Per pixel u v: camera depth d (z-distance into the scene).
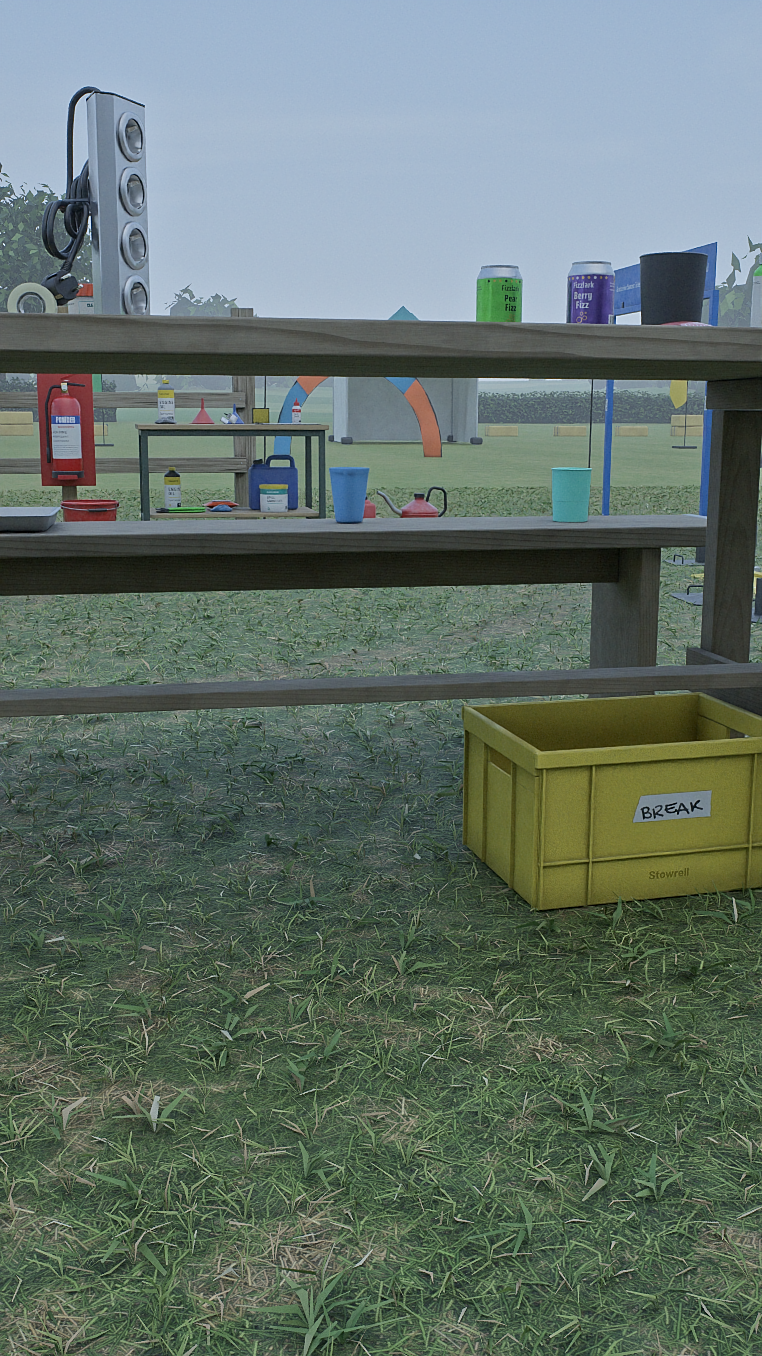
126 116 1.592
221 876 1.859
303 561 2.409
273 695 1.739
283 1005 1.487
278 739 2.708
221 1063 1.331
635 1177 1.154
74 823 2.146
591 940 1.676
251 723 2.789
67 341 1.306
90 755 2.574
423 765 2.499
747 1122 1.244
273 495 6.491
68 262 1.622
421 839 2.073
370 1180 1.147
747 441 2.115
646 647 2.463
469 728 1.965
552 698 3.036
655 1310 0.981
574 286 1.861
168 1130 1.226
